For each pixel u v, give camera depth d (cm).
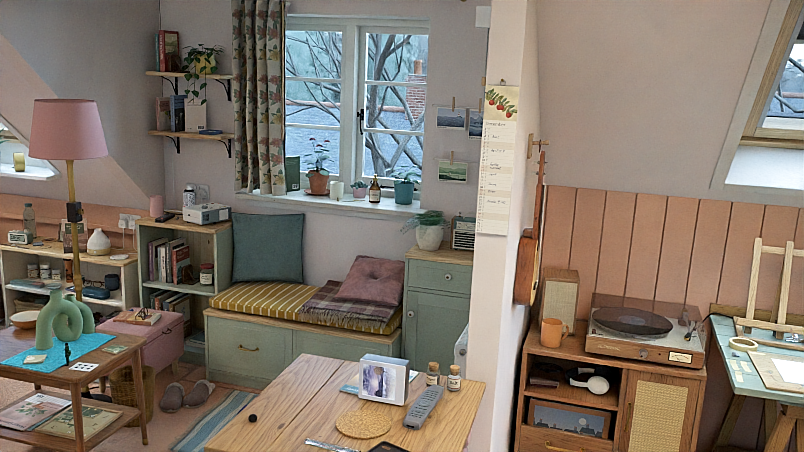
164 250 401.4
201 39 396.1
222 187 412.7
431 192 375.7
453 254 351.6
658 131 257.3
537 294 315.6
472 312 224.2
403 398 206.7
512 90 205.2
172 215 402.6
